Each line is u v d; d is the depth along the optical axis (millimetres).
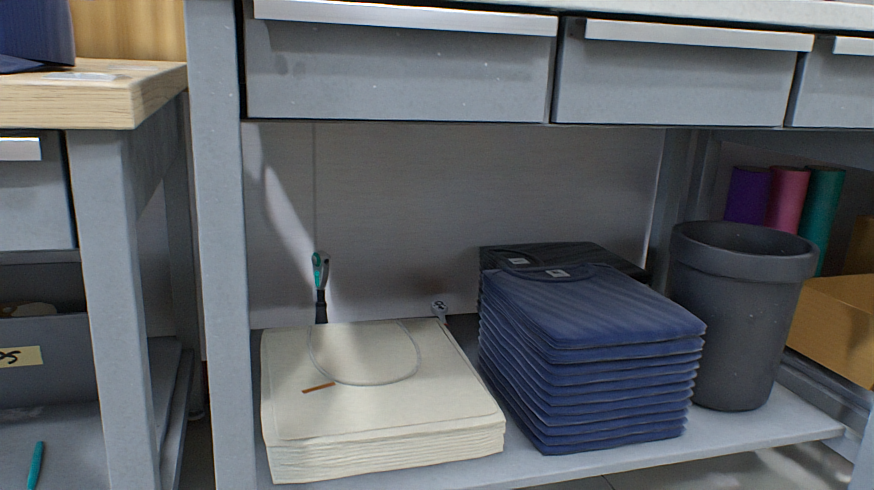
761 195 1546
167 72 858
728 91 782
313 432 934
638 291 1166
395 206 1525
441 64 670
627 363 1003
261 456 988
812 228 1643
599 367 989
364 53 644
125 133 627
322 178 1454
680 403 1066
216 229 643
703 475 1315
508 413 1140
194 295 1339
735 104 790
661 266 1667
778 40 747
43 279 1267
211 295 662
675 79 755
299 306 1532
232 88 607
